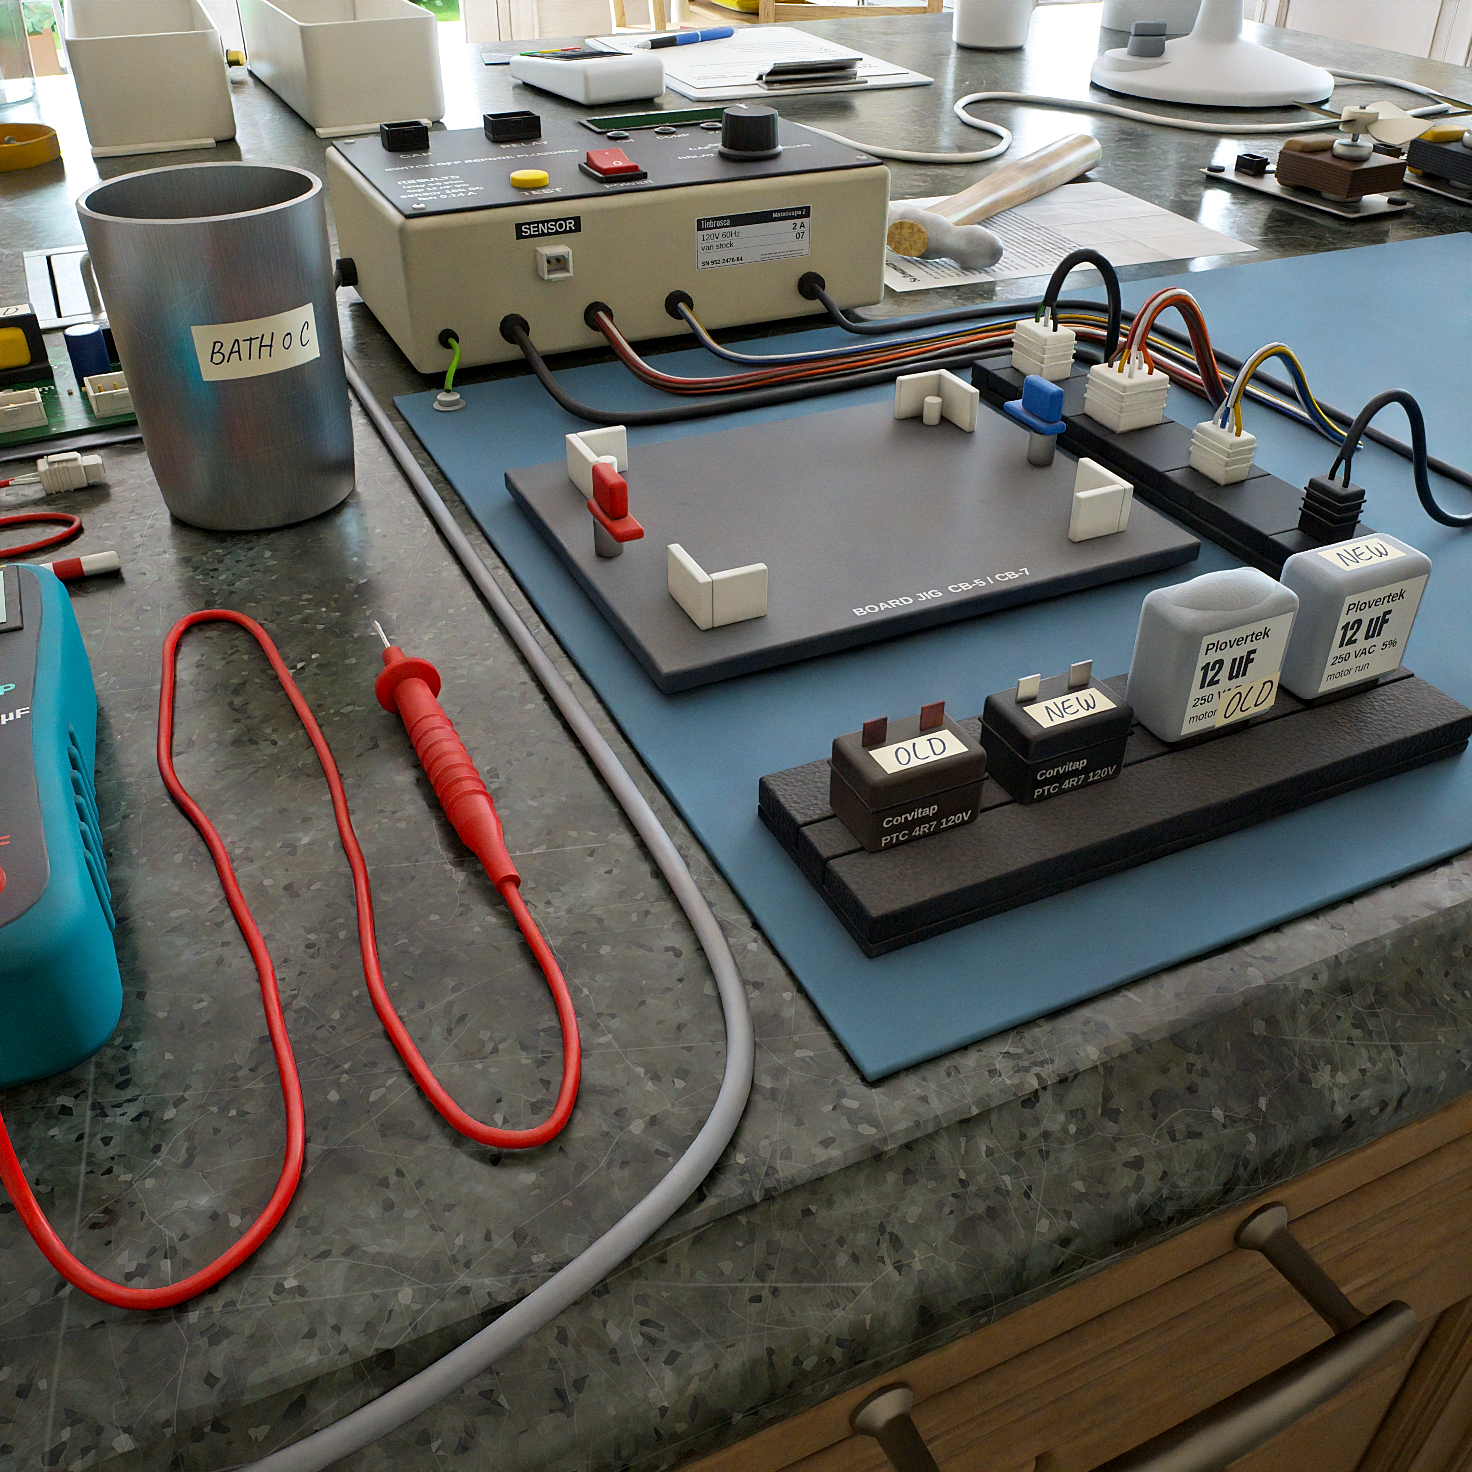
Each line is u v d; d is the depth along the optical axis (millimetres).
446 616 453
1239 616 345
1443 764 385
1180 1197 296
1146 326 526
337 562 483
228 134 1012
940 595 438
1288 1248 390
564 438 564
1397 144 827
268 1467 233
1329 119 1114
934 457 525
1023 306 696
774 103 1138
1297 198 885
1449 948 338
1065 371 583
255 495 490
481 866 351
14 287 734
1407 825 363
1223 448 494
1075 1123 297
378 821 366
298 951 326
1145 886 342
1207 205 886
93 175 935
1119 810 346
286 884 345
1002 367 596
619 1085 294
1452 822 364
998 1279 280
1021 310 697
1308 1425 536
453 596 464
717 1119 278
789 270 663
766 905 336
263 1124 284
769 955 326
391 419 587
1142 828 341
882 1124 286
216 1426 235
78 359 602
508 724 403
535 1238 263
